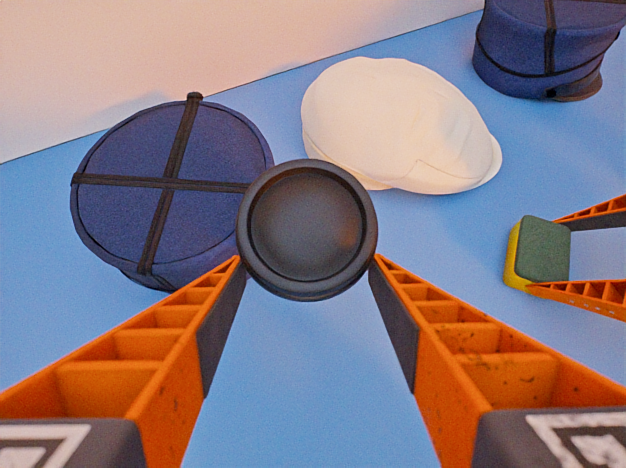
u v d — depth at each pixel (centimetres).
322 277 13.9
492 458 5.6
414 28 62.6
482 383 7.7
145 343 9.0
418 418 29.3
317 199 14.3
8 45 36.5
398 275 13.4
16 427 5.7
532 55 46.7
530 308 34.5
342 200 14.5
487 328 9.0
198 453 28.0
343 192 14.7
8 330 33.4
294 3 48.3
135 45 42.6
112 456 5.3
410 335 9.7
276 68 55.0
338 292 14.1
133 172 30.0
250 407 29.8
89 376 7.5
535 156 45.8
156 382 6.9
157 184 29.3
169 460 7.3
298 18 50.3
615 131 48.4
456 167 38.4
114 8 38.6
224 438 28.6
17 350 32.4
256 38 49.5
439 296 11.4
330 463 27.6
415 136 36.8
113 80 44.4
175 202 28.7
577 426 5.6
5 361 31.9
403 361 10.5
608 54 58.8
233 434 28.7
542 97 50.7
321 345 32.7
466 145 38.9
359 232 14.3
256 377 31.1
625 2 45.4
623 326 33.5
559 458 5.1
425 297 12.0
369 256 13.7
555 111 50.7
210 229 27.5
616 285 27.5
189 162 30.7
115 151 31.0
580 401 7.2
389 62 40.2
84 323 33.8
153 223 27.5
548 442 5.3
